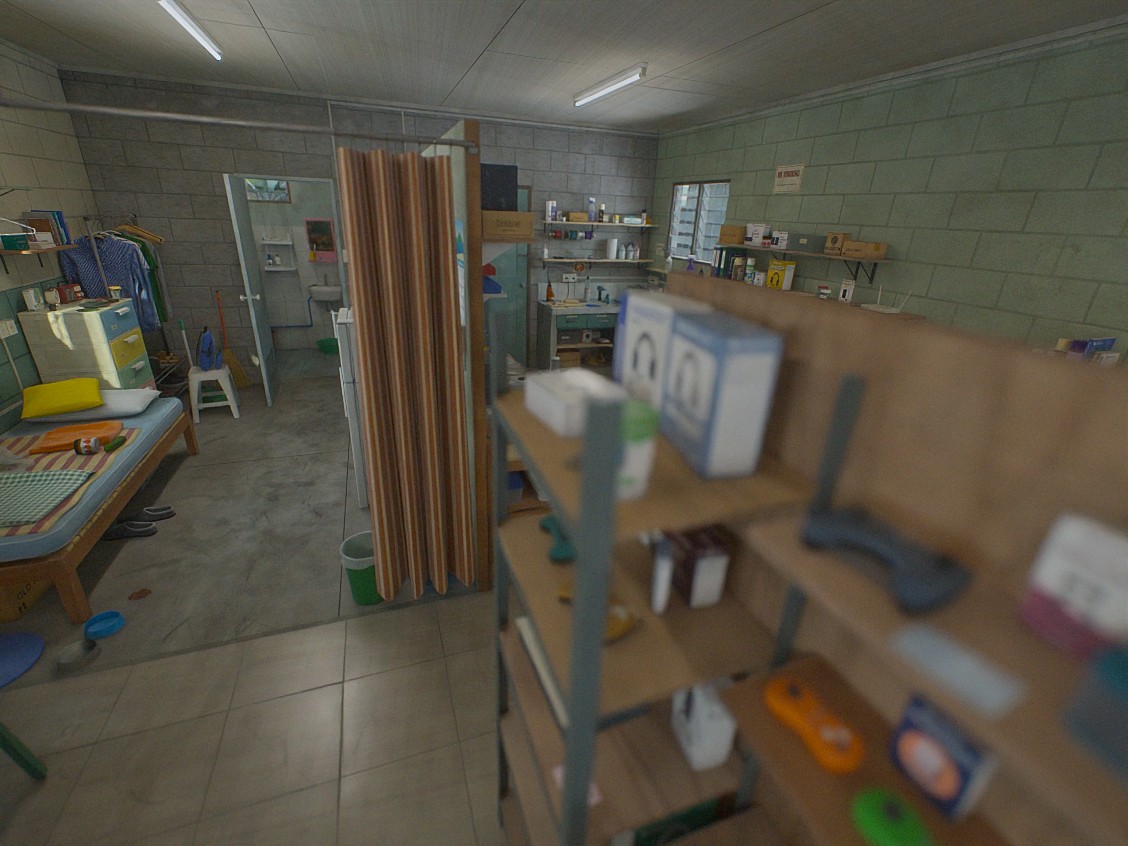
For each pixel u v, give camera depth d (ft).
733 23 8.346
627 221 19.401
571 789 2.667
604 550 2.133
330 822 5.320
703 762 3.309
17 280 10.984
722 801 3.737
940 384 2.001
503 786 5.266
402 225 6.326
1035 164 8.622
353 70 12.422
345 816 5.375
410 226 6.065
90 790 5.524
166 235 15.297
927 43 8.922
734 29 8.609
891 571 1.824
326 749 6.021
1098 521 1.529
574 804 2.725
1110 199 7.810
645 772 3.309
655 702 3.783
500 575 4.253
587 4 7.836
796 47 9.383
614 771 3.306
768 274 13.843
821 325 2.505
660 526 2.203
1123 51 7.549
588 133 18.301
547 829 3.954
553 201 18.420
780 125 13.670
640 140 19.012
